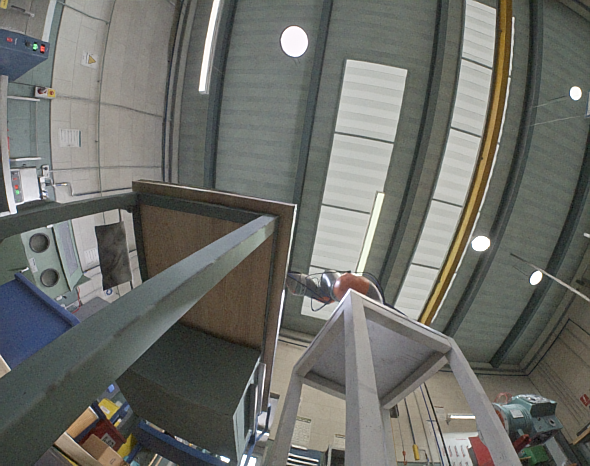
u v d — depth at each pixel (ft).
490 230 10.432
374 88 9.358
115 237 2.421
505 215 9.324
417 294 12.503
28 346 0.554
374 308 1.607
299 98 10.292
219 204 2.184
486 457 2.902
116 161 8.352
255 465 15.732
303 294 4.096
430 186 10.481
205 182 12.027
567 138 7.509
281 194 12.212
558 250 9.433
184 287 0.755
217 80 10.235
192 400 1.806
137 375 1.913
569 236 8.576
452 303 12.338
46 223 1.228
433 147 9.804
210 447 2.262
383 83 9.153
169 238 2.475
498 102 5.193
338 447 7.875
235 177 12.387
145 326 0.567
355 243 12.183
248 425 2.632
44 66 3.818
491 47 7.122
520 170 8.405
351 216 11.722
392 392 1.950
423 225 11.033
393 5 7.636
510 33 4.166
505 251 10.583
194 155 12.396
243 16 9.084
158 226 2.452
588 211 8.273
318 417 9.299
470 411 9.443
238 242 1.232
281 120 10.844
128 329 0.498
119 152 8.376
